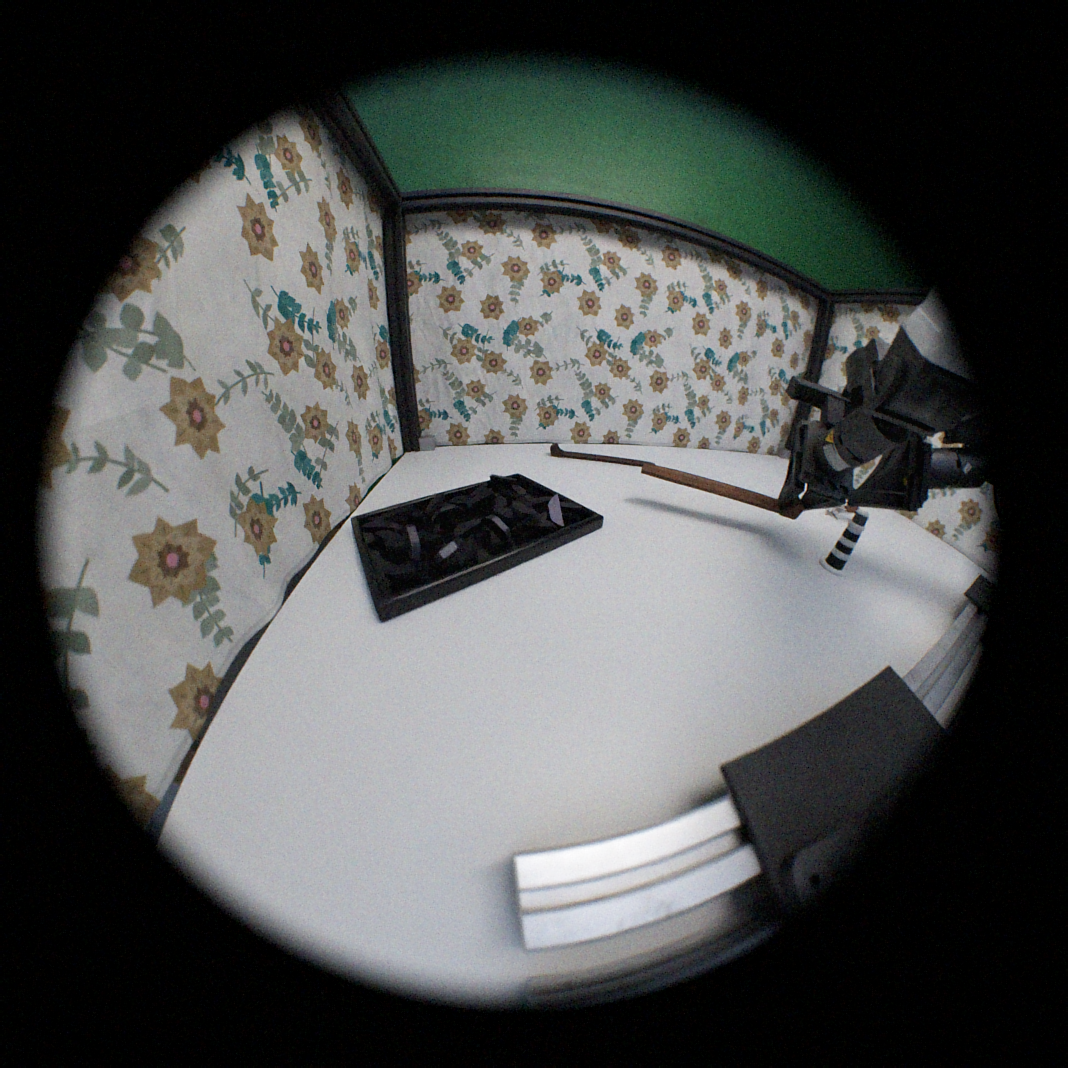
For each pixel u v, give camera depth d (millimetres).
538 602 264
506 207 449
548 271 558
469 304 586
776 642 203
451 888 83
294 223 194
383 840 99
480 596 270
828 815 61
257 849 76
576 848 80
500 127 376
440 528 367
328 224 258
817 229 467
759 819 72
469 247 511
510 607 258
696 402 756
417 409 695
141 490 108
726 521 404
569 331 638
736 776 92
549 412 755
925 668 104
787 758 92
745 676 180
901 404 115
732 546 342
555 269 556
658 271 560
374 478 536
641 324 639
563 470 587
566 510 384
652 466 428
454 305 581
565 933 51
